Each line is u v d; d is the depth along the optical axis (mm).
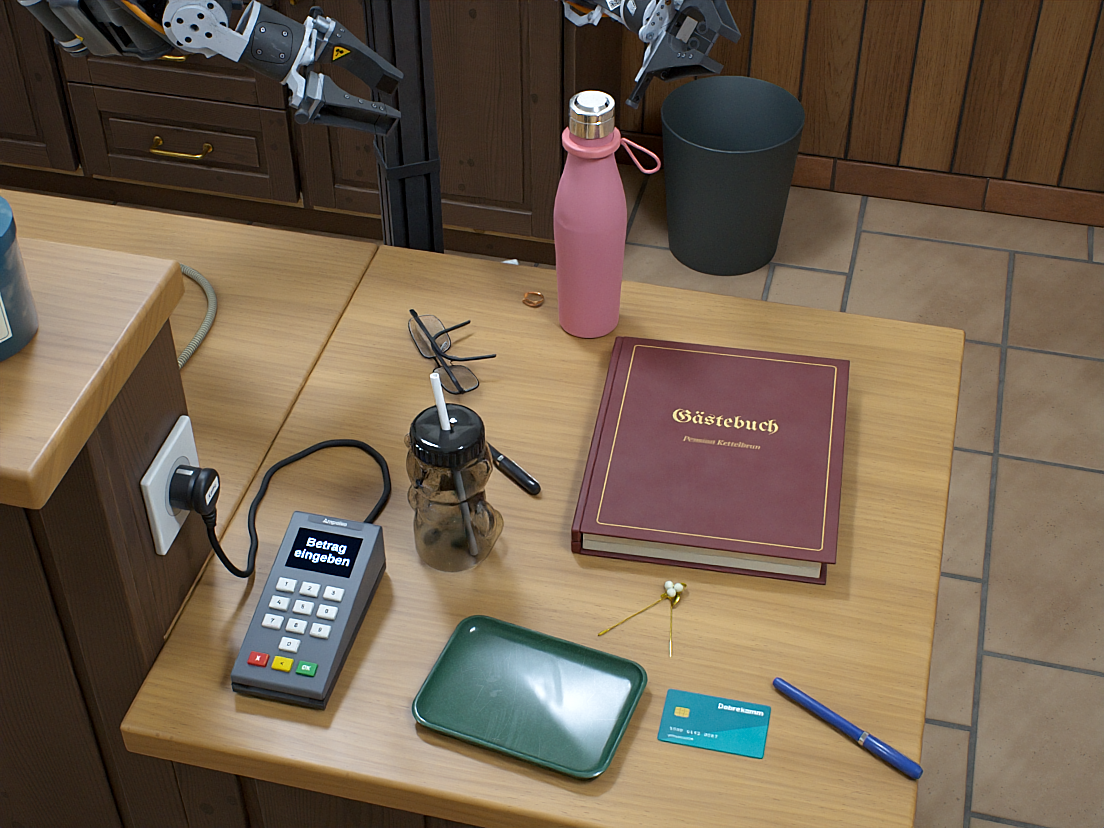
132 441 1303
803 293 2997
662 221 3165
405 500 1550
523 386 1666
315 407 1647
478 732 1349
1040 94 2985
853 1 2958
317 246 1843
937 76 3012
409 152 1888
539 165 2853
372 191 2984
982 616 2436
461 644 1415
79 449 1173
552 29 2672
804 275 3036
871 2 2950
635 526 1479
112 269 1278
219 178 3052
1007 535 2552
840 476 1522
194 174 3060
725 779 1317
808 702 1359
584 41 2769
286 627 1387
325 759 1336
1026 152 3068
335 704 1376
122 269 1278
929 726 2290
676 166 2918
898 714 1361
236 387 1670
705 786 1312
